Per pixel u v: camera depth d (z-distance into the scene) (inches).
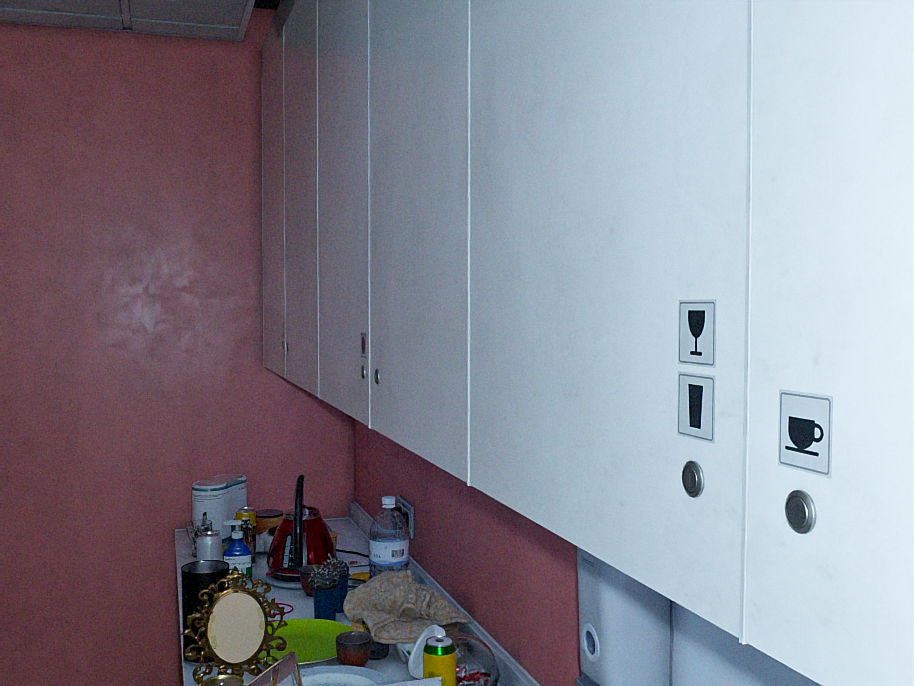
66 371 114.51
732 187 20.96
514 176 33.89
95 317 115.34
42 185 112.72
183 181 118.05
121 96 115.21
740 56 20.58
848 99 17.34
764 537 19.99
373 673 70.23
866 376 17.01
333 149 69.07
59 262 113.72
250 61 120.09
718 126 21.45
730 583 21.22
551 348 30.88
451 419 41.67
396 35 50.40
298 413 124.04
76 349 114.78
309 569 94.11
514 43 33.70
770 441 19.76
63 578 115.36
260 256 121.57
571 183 29.20
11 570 113.36
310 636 80.24
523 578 67.48
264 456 122.82
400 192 49.97
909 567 16.04
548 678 63.25
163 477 118.78
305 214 82.76
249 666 71.29
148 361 117.60
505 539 70.95
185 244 118.46
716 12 21.43
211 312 119.86
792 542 19.09
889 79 16.33
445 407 42.53
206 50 118.26
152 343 117.67
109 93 114.74
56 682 115.56
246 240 120.90
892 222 16.33
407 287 48.80
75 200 114.01
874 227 16.76
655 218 24.27
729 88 21.00
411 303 48.06
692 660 44.71
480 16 37.21
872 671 16.90
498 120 35.40
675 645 46.20
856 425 17.27
